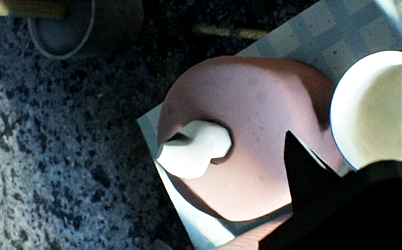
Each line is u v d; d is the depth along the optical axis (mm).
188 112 433
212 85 424
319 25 502
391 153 445
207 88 426
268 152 406
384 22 474
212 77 426
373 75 431
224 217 434
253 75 412
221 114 417
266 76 410
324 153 446
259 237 448
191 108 432
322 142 438
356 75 409
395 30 469
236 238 447
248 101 411
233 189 421
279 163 405
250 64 417
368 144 439
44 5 1290
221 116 417
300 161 150
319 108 441
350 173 95
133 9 1434
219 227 566
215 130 407
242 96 413
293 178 146
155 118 594
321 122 438
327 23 499
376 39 478
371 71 418
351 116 432
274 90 406
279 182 408
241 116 411
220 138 409
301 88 431
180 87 441
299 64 486
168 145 384
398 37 469
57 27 1376
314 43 506
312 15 505
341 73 496
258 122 407
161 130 453
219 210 432
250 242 432
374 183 90
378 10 475
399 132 467
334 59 498
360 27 484
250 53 537
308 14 506
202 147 386
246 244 427
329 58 500
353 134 428
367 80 432
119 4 1385
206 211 440
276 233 101
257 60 429
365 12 481
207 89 426
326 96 464
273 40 525
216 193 429
